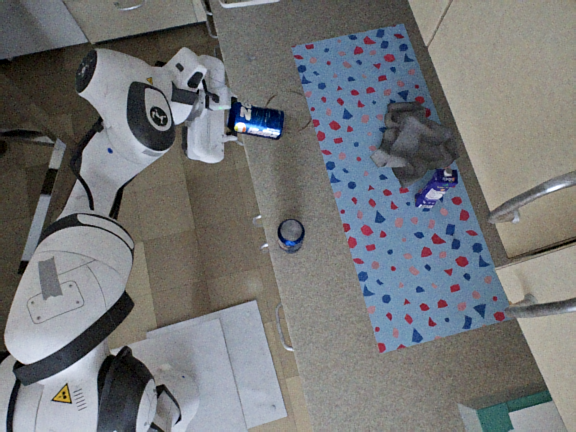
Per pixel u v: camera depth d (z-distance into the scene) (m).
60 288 0.445
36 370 0.438
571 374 0.412
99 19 1.995
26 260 1.723
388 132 1.121
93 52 0.620
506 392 0.974
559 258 0.380
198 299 1.905
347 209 1.080
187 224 1.994
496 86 0.439
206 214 2.008
